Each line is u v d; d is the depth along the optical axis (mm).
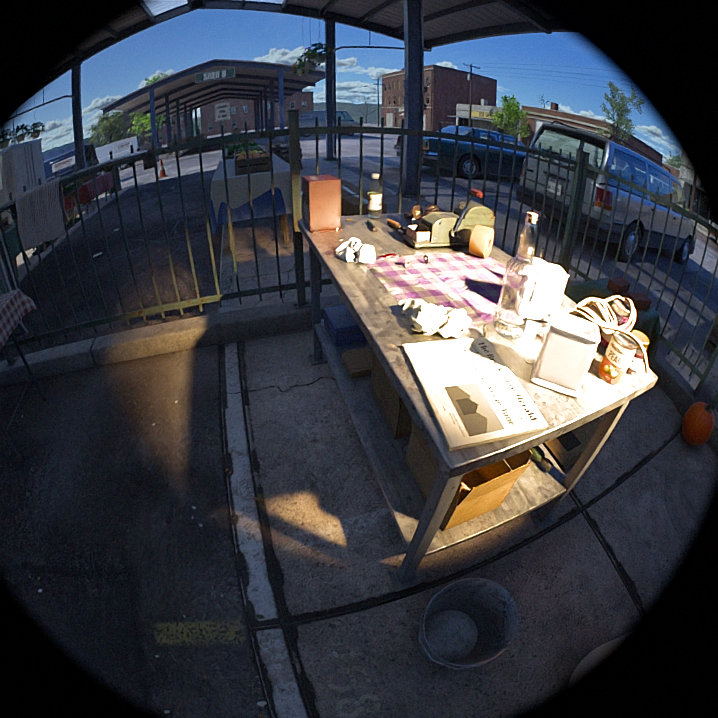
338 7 6100
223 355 2109
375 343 842
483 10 4300
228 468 1471
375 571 1112
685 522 967
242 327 2188
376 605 1009
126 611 891
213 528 1236
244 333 2216
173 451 1529
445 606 930
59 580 908
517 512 1009
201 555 1136
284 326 2265
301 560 1150
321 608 1000
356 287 1058
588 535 1098
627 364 654
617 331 675
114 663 700
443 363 760
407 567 967
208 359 2078
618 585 868
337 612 988
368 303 982
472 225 1319
